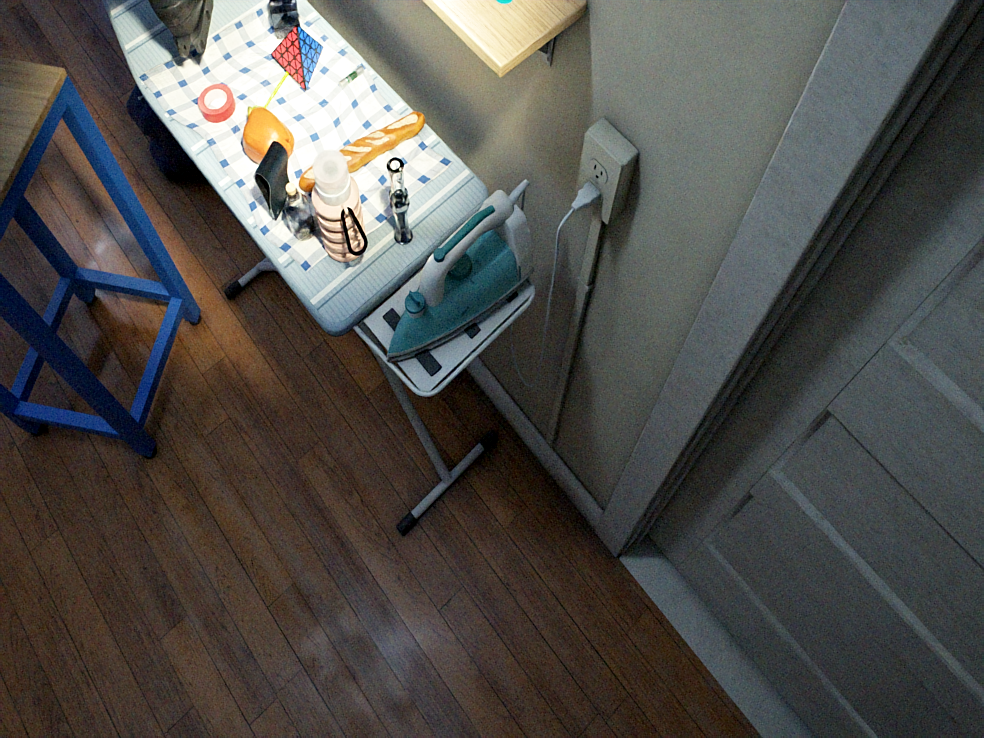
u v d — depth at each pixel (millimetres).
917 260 814
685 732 1720
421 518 1916
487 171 1370
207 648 1778
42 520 1896
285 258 1181
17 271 2199
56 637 1782
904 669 1283
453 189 1241
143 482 1942
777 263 849
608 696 1750
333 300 1151
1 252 2225
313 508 1922
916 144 743
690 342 1083
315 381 2068
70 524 1894
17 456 1965
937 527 1029
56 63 2542
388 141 1251
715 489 1475
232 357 2094
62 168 2358
